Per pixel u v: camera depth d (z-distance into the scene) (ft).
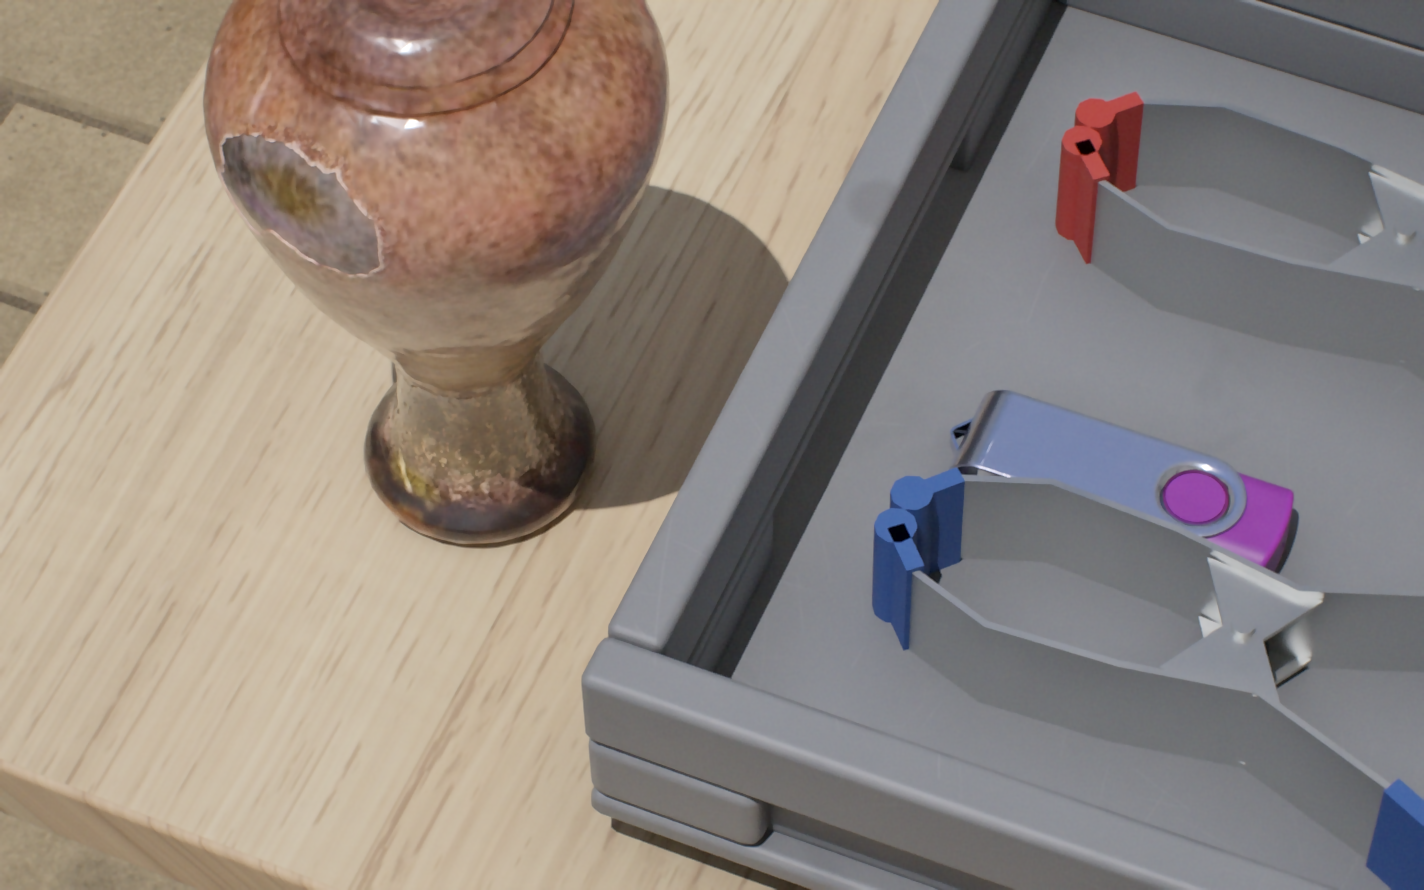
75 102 5.467
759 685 2.062
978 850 1.903
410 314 1.934
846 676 2.065
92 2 5.576
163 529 2.194
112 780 2.096
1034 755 2.033
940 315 2.207
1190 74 2.312
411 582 2.170
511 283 1.915
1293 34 2.282
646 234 2.314
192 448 2.228
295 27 1.889
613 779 1.999
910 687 2.060
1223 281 2.166
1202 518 2.076
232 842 2.072
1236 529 2.071
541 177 1.880
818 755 1.905
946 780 1.895
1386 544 2.107
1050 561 2.102
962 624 2.011
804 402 2.065
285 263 1.939
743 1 2.424
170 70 5.494
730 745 1.923
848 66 2.390
